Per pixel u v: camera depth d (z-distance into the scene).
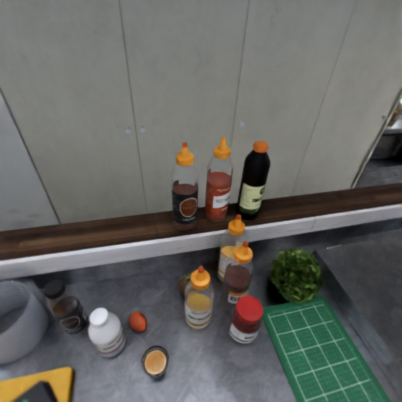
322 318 0.715
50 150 1.410
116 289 0.761
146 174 1.660
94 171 1.558
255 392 0.573
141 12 1.113
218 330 0.680
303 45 1.365
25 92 1.203
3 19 1.017
